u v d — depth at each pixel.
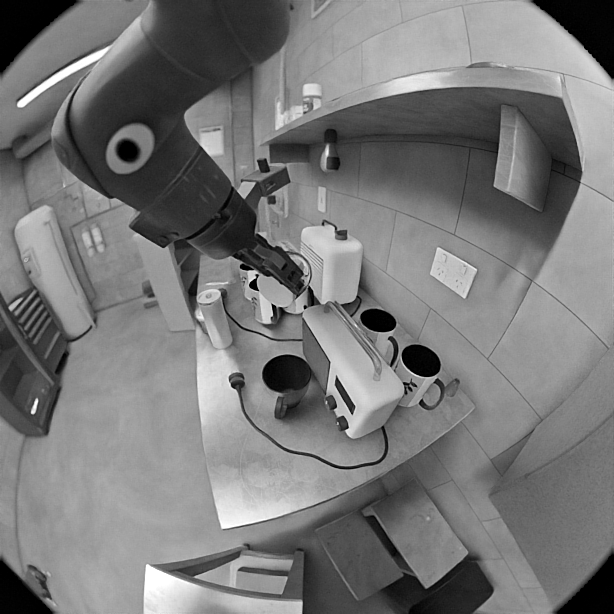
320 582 0.523
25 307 0.905
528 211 0.218
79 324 1.719
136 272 2.220
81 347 1.661
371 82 0.394
